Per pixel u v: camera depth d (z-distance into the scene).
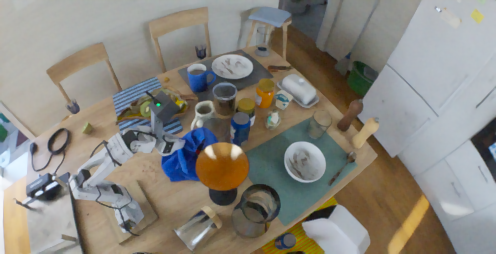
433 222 1.216
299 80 0.779
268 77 0.886
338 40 2.127
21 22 0.588
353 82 1.945
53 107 1.146
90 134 0.708
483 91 0.588
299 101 0.805
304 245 0.790
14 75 0.766
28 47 0.726
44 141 0.685
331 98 1.904
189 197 0.601
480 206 0.751
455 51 0.650
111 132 0.715
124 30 1.079
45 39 0.775
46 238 0.462
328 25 2.069
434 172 1.171
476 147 0.736
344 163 0.671
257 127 0.740
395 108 1.305
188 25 1.183
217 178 0.493
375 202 1.347
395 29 1.385
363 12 1.605
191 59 1.584
